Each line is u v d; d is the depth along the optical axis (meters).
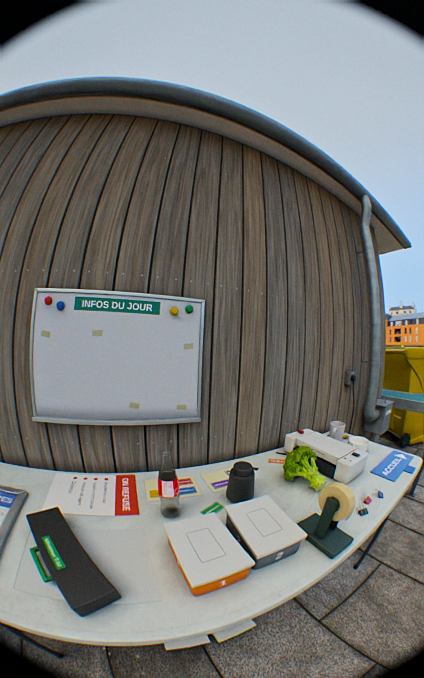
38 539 0.196
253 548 0.286
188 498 0.536
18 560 0.127
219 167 0.795
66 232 0.556
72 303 0.575
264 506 0.424
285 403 0.947
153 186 0.678
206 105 0.582
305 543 0.331
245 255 0.850
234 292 0.829
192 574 0.217
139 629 0.098
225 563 0.248
